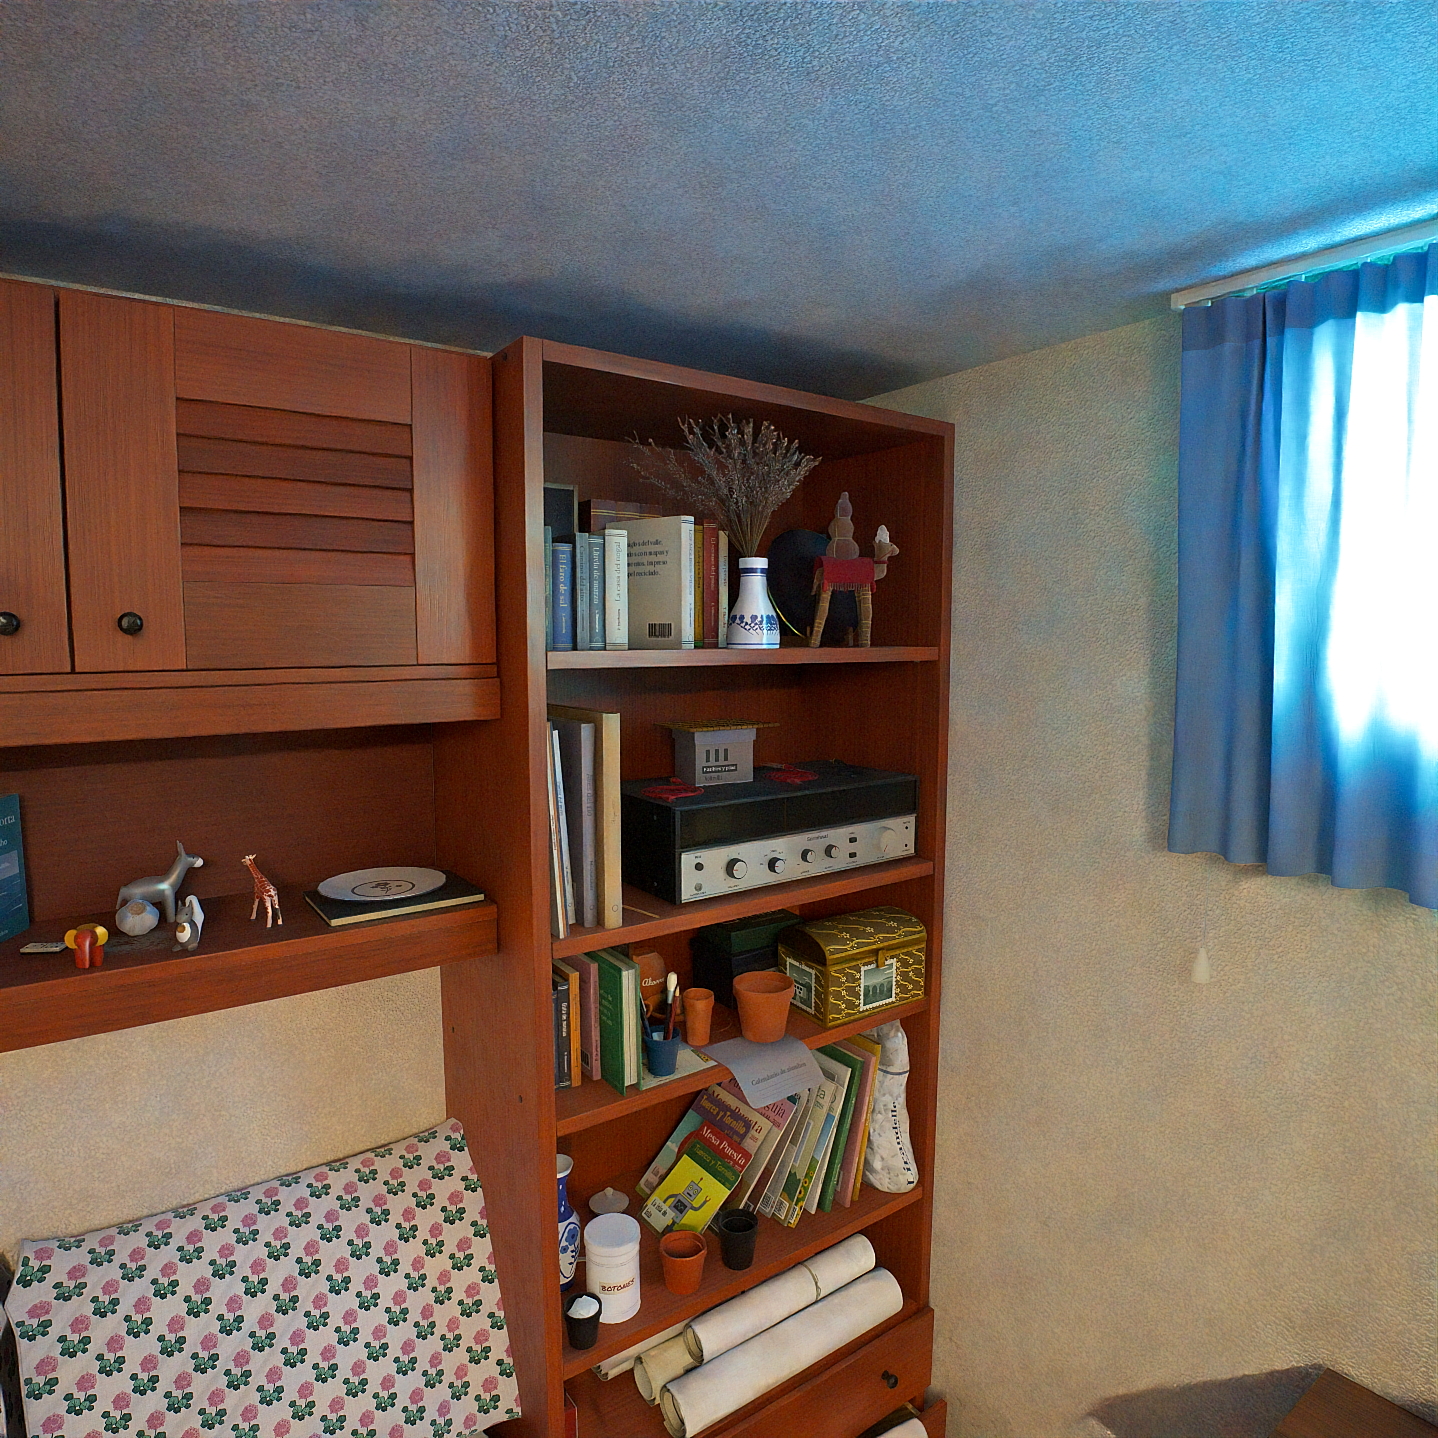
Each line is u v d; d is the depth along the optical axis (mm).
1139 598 1429
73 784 1259
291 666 1138
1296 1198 1272
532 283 1261
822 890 1580
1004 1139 1700
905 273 1224
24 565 965
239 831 1392
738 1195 1677
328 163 922
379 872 1439
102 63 738
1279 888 1278
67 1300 1183
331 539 1156
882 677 1832
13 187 943
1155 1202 1453
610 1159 1838
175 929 1220
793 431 1632
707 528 1622
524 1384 1402
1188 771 1290
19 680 976
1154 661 1415
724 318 1407
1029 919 1632
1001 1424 1731
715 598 1643
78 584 997
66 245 1096
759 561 1495
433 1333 1389
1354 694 1096
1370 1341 1194
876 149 903
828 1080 1756
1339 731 1157
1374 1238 1189
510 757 1288
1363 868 1117
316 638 1152
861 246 1138
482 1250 1473
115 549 1015
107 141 862
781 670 2000
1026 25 706
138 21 687
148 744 1311
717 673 1900
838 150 906
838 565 1596
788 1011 1703
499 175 955
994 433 1635
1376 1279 1187
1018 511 1604
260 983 1170
